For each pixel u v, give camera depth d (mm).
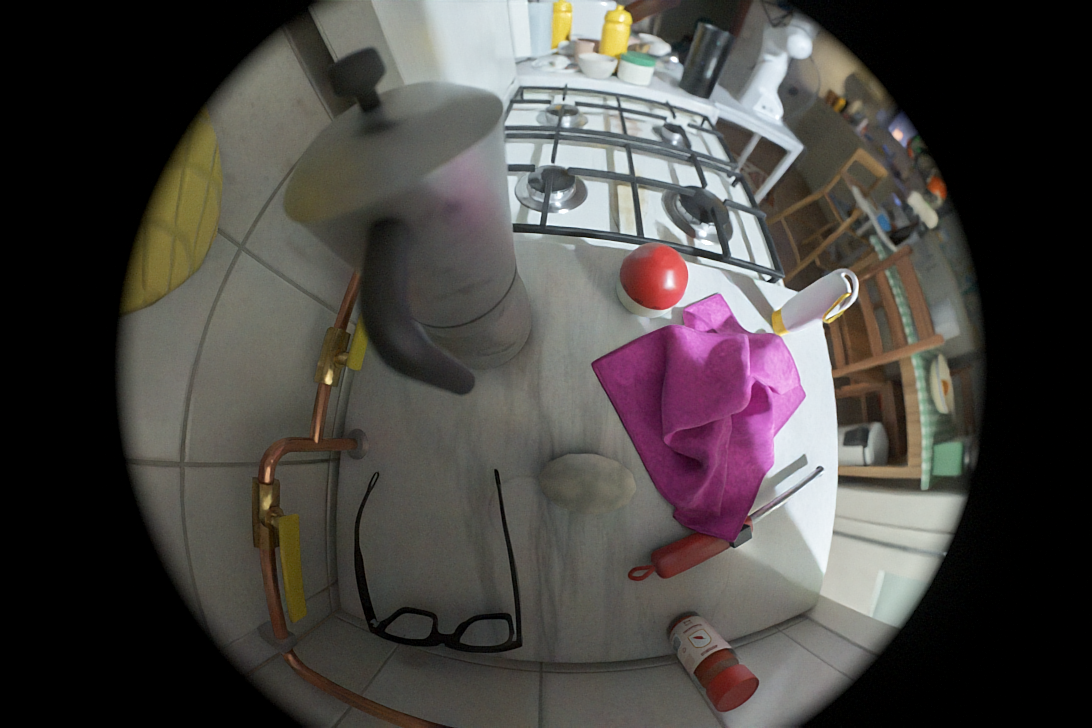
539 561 190
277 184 107
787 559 183
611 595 182
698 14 1366
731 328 244
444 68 178
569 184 329
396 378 228
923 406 387
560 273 258
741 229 352
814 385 234
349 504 195
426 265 88
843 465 779
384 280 54
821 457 211
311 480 177
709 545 171
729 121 1856
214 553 64
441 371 79
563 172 335
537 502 204
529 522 199
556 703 118
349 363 167
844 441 796
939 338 295
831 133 1158
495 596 180
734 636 161
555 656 163
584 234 295
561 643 168
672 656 167
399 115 51
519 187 352
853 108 919
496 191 85
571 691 132
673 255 192
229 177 67
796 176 1766
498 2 203
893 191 764
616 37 337
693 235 337
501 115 63
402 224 65
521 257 263
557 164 375
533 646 166
